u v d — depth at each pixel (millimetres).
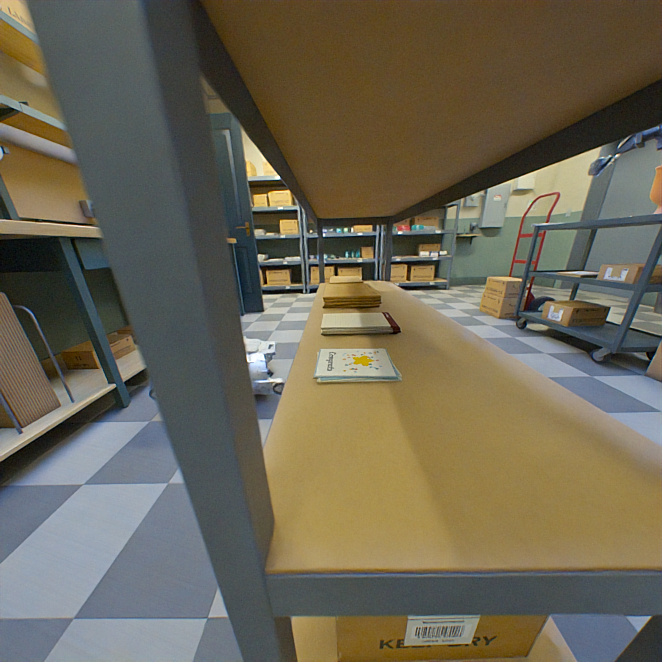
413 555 169
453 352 482
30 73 1398
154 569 581
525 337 1912
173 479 809
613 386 1245
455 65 217
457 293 3659
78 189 1604
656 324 2111
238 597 169
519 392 348
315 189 667
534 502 201
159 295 95
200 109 97
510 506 199
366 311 801
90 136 77
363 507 201
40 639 480
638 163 2935
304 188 652
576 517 189
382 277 3966
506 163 464
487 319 2386
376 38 186
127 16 67
